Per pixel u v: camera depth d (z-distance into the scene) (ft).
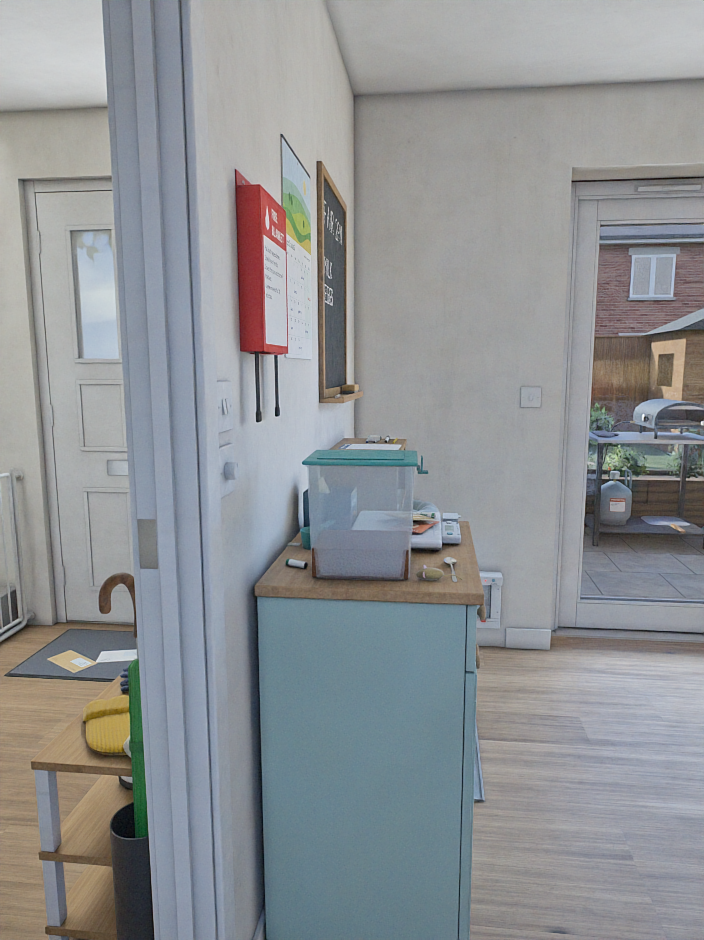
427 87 8.595
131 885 3.933
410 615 4.052
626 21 6.960
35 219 9.752
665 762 6.931
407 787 4.234
